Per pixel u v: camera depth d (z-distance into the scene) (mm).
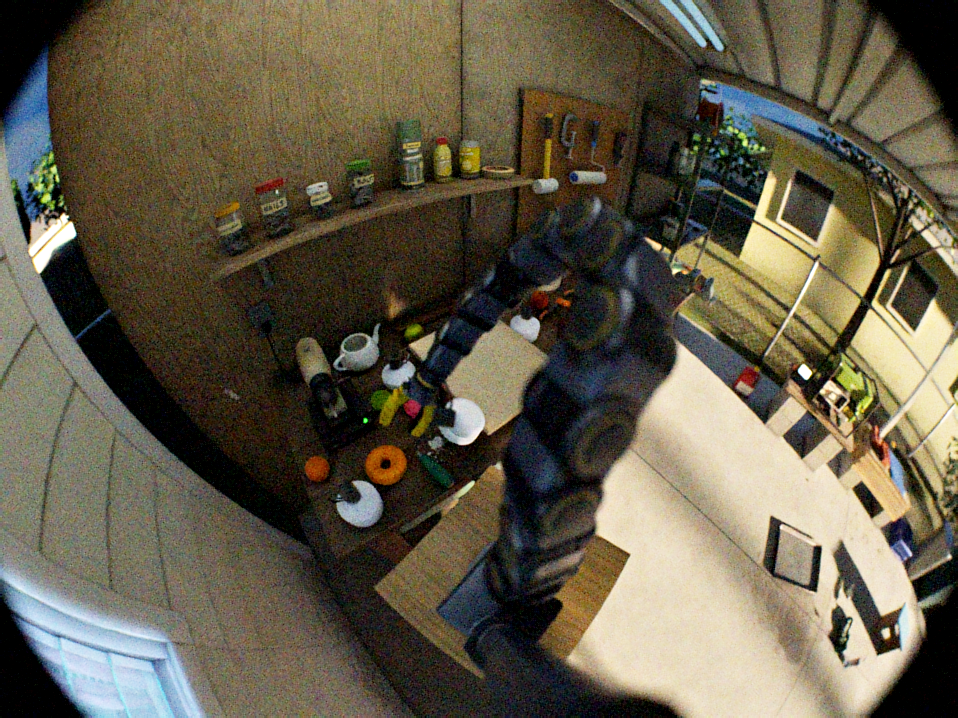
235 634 354
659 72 1084
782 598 774
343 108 573
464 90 720
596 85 956
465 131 819
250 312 726
